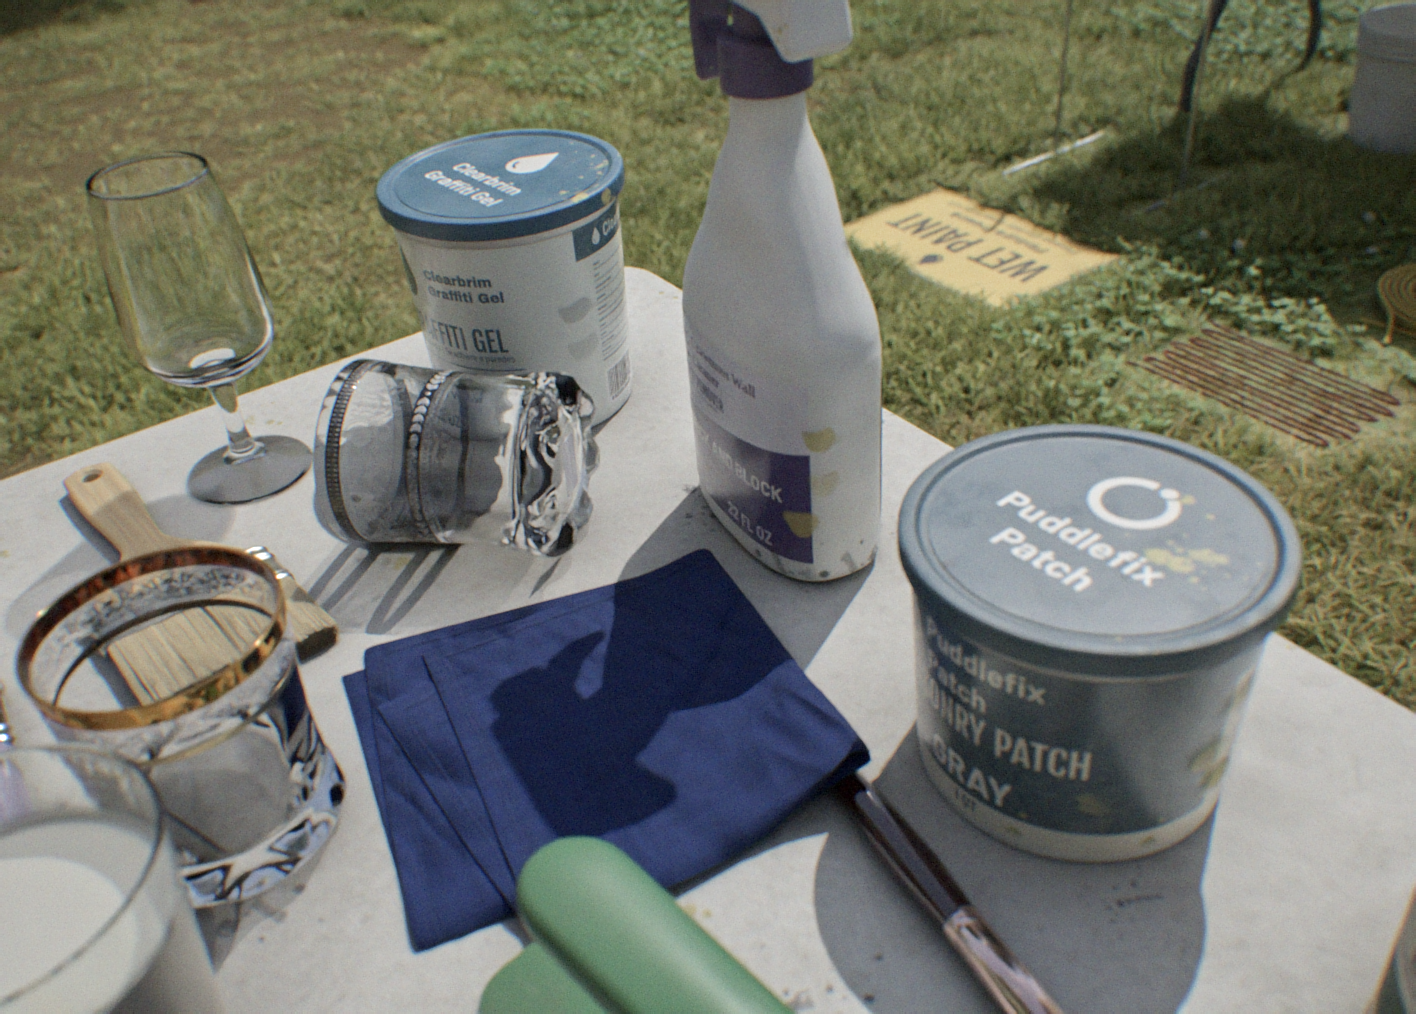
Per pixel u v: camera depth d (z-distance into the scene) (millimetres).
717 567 537
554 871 324
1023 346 2144
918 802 438
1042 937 393
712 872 421
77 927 327
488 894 416
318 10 4205
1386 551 1654
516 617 530
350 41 3933
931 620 395
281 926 418
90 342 2342
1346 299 2153
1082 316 2133
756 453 509
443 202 589
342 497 537
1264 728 453
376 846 442
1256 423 1824
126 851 346
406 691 499
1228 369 2026
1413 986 310
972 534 399
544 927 314
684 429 641
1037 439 439
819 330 467
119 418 2168
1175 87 2969
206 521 608
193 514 614
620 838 426
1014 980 366
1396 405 1916
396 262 2615
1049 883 408
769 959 394
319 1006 394
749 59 441
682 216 2616
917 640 417
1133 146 2704
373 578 563
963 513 408
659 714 475
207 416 688
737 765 451
